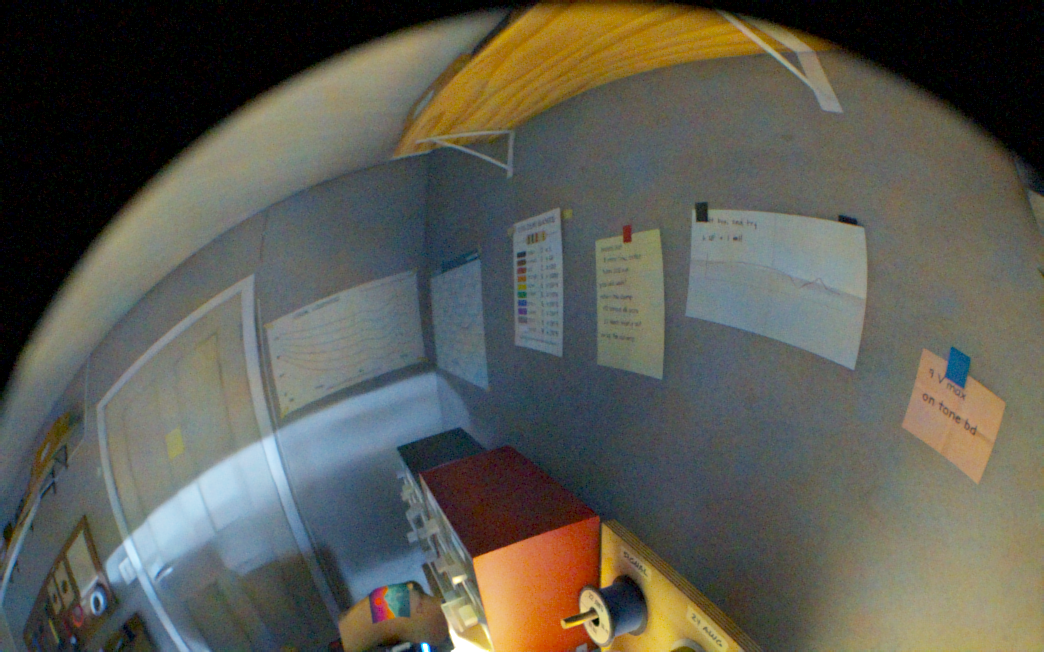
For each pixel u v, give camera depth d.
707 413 0.423
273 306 0.746
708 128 0.121
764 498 0.413
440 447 0.776
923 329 0.169
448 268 0.836
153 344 0.373
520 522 0.477
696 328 0.366
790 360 0.298
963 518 0.227
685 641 0.376
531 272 0.546
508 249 0.560
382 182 0.539
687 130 0.139
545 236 0.456
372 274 0.906
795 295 0.247
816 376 0.286
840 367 0.260
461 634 0.654
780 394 0.330
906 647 0.324
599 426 0.618
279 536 1.407
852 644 0.384
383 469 1.520
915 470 0.249
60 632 0.525
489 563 0.448
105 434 0.411
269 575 1.479
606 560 0.455
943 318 0.145
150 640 1.148
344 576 1.720
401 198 0.668
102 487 0.554
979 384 0.154
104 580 0.768
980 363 0.142
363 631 0.990
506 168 0.369
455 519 0.487
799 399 0.315
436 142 0.233
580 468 0.728
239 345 0.765
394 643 1.056
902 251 0.127
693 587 0.362
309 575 1.607
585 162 0.275
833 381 0.274
